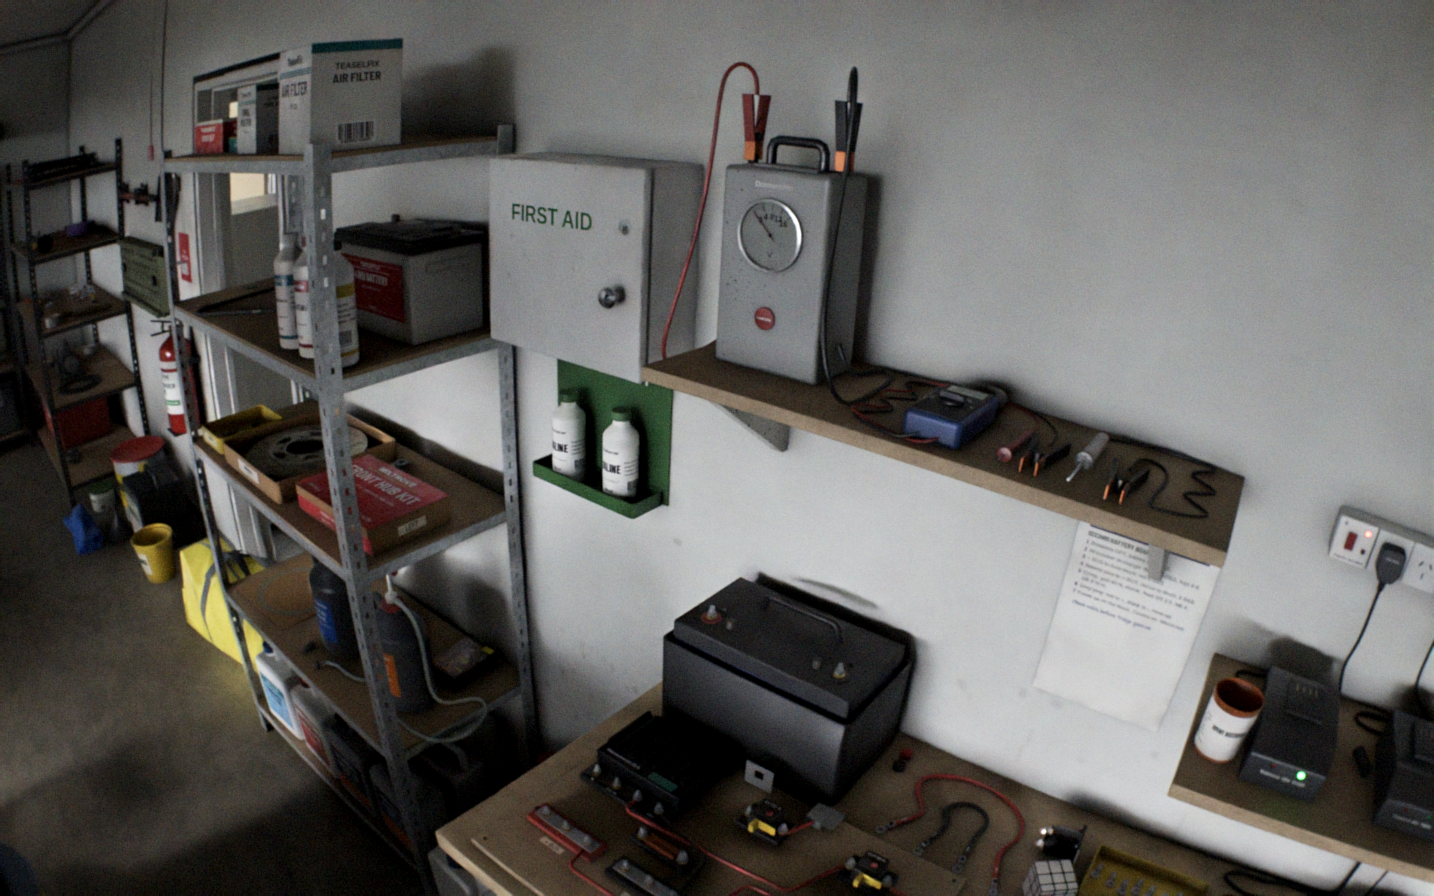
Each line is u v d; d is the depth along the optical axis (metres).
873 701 1.193
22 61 3.623
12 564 2.983
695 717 1.327
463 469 1.921
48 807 1.832
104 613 2.803
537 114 1.460
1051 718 1.188
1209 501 0.848
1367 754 0.770
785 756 1.231
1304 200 0.774
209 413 3.046
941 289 1.112
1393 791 0.650
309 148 1.187
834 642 1.271
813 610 1.291
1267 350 0.859
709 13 1.184
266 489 1.735
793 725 1.200
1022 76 0.945
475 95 1.545
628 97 1.326
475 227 1.653
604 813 1.164
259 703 2.352
